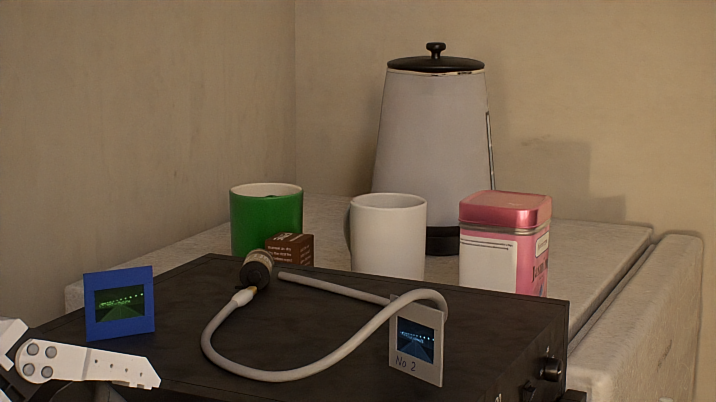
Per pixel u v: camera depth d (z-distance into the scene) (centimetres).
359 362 74.9
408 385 70.9
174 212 140.2
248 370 71.6
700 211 144.8
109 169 127.2
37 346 54.3
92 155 124.2
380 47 159.6
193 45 140.6
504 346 78.2
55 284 120.5
